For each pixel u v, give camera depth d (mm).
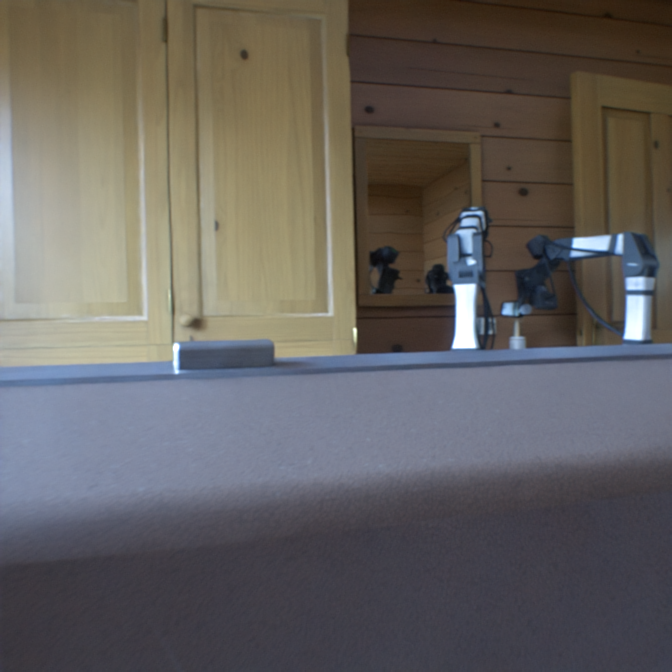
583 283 2377
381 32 2360
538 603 108
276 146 1672
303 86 1688
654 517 111
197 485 94
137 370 150
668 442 117
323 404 133
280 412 127
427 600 101
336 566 95
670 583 115
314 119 1697
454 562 101
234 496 93
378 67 2357
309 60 1692
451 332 2428
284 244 1677
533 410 134
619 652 116
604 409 136
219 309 1643
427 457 107
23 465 98
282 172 1675
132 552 86
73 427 115
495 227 2471
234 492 93
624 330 2445
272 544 92
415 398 139
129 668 90
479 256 1667
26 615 84
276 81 1671
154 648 90
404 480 100
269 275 1668
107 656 89
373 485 98
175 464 101
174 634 91
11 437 109
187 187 1617
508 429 122
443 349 2421
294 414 126
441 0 2416
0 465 98
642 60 2629
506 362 171
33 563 83
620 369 170
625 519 109
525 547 104
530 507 103
